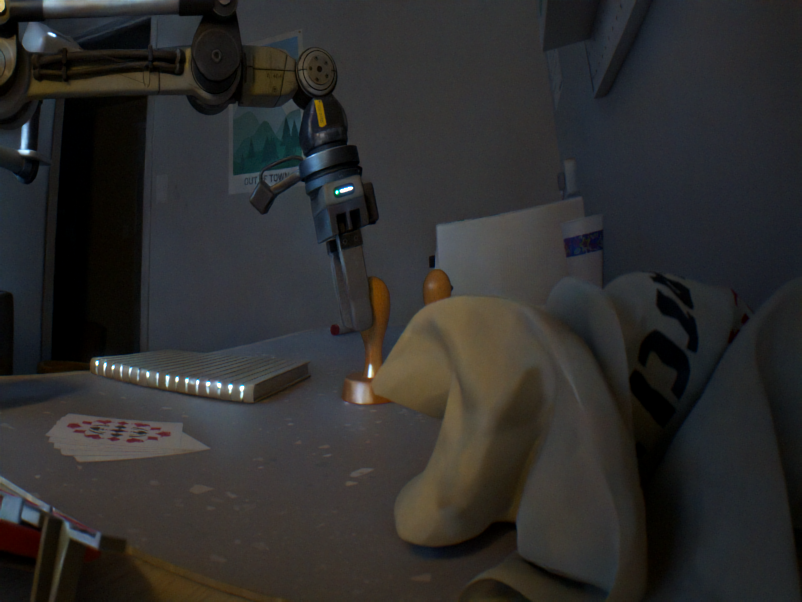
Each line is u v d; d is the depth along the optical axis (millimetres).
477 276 967
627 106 654
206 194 2460
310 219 2140
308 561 144
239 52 442
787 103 202
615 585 58
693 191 390
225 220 2363
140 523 174
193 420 344
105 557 149
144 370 459
